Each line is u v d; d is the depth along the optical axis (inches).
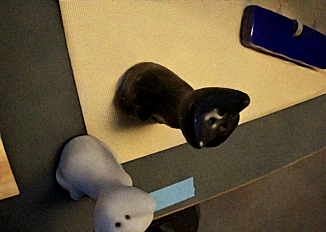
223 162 12.51
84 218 10.79
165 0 10.95
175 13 11.14
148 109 9.51
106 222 6.82
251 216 58.47
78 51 10.15
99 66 10.43
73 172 8.98
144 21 10.78
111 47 10.49
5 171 9.38
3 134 9.59
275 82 12.96
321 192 65.14
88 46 10.24
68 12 9.82
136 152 11.18
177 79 9.31
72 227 10.66
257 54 12.51
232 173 12.72
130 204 6.78
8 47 9.38
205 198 12.40
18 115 9.71
